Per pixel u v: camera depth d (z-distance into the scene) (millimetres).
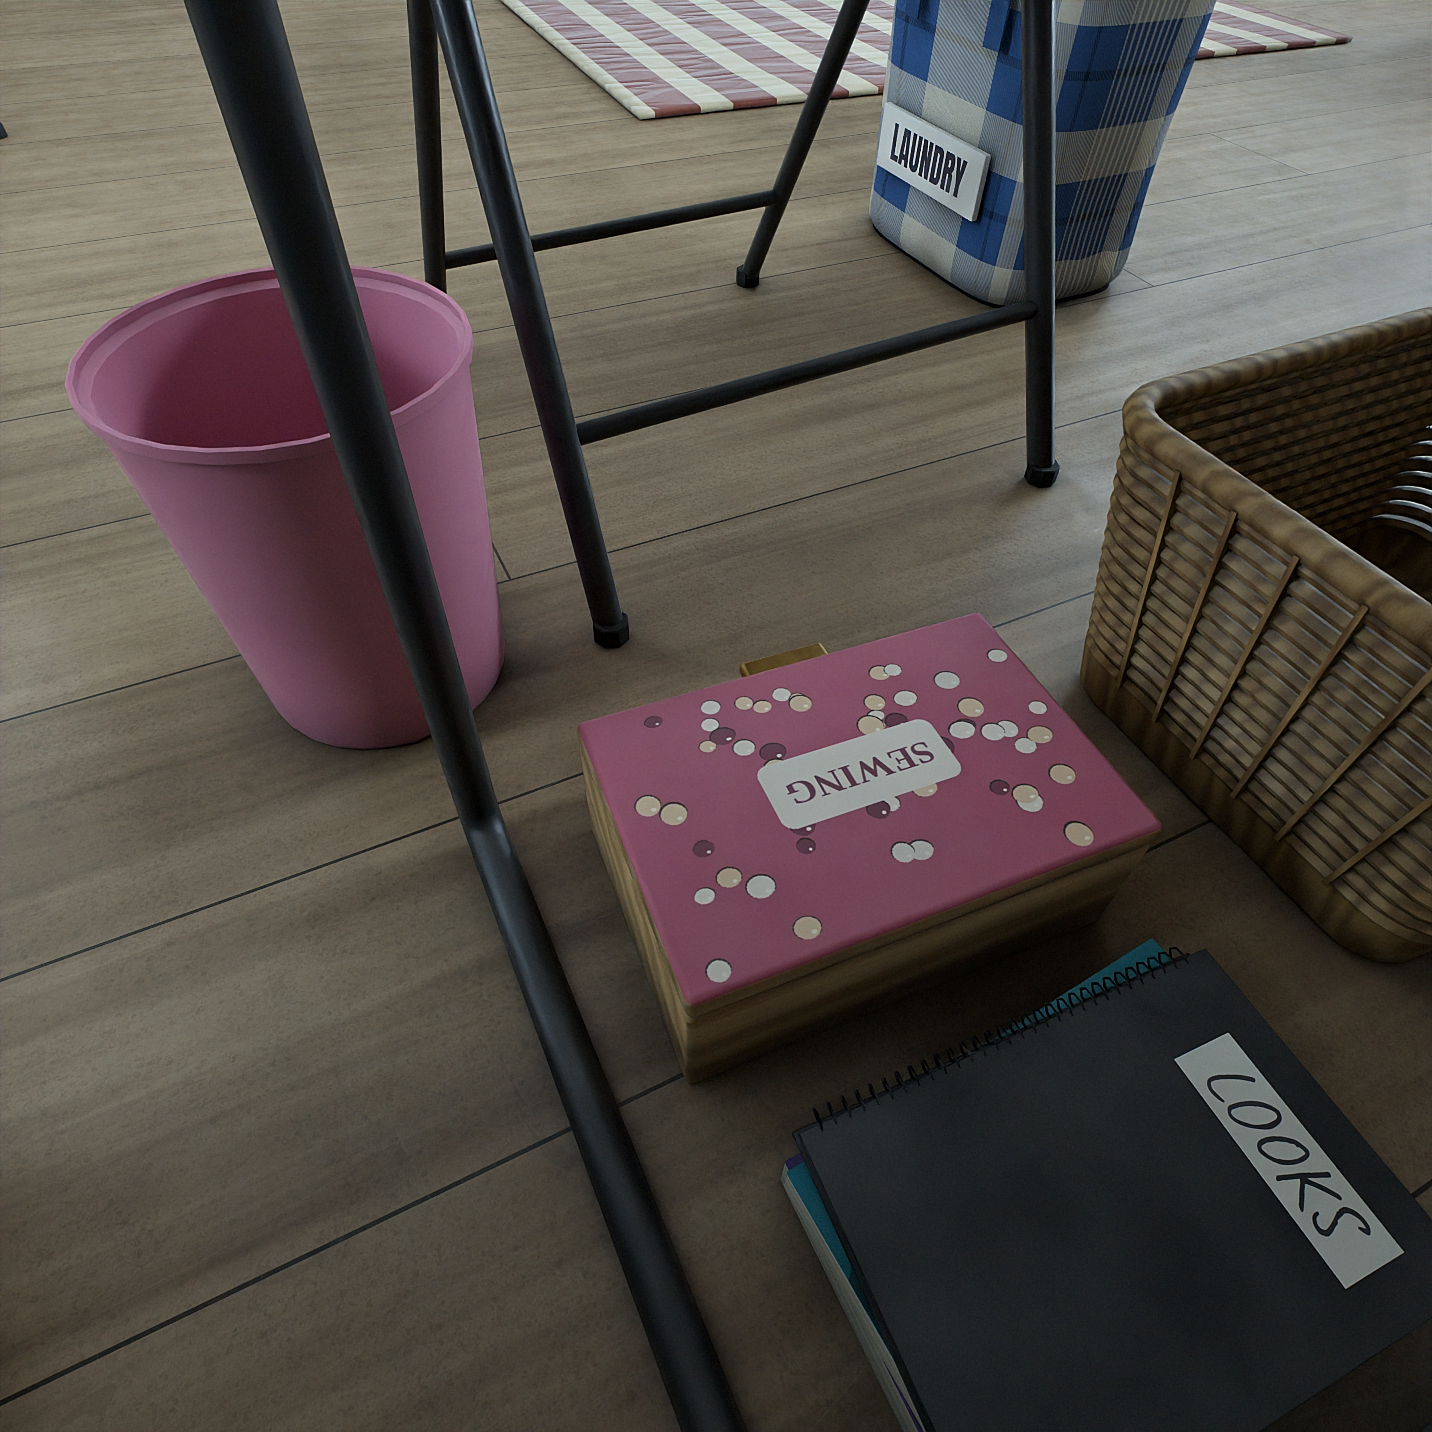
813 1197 354
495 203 487
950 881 396
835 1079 429
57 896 482
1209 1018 392
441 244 740
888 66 985
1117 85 819
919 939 401
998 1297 322
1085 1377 307
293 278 272
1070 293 979
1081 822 419
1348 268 1065
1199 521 443
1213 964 409
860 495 740
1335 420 564
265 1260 375
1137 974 404
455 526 474
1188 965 408
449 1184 395
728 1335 362
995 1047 381
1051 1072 375
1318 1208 344
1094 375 881
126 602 633
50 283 950
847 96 1450
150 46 1540
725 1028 388
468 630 528
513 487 734
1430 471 640
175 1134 406
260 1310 363
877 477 757
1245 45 1703
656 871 396
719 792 425
